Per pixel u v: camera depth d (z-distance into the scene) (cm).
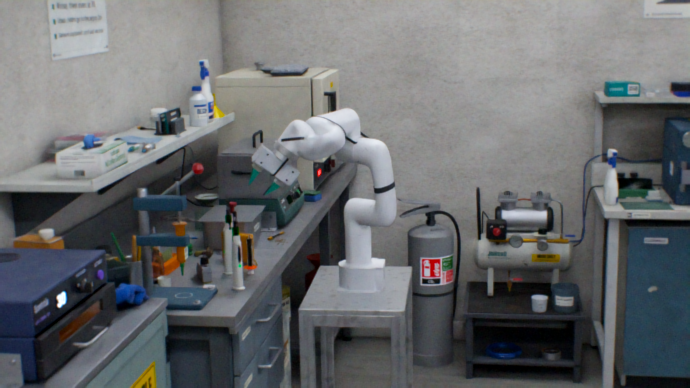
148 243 255.9
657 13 429.4
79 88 302.6
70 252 220.6
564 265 428.9
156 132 327.9
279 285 301.5
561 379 422.7
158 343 237.0
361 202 300.6
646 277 397.6
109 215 318.3
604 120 442.5
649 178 438.4
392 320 286.9
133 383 220.9
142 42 355.9
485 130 450.4
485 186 455.9
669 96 413.5
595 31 434.7
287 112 378.9
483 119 449.5
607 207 395.0
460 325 470.5
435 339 436.6
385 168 290.3
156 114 345.7
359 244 302.9
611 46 435.2
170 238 254.8
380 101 453.9
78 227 295.1
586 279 459.1
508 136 449.6
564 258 427.2
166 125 324.4
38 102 275.6
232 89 379.8
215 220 306.4
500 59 442.7
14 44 261.5
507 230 433.3
